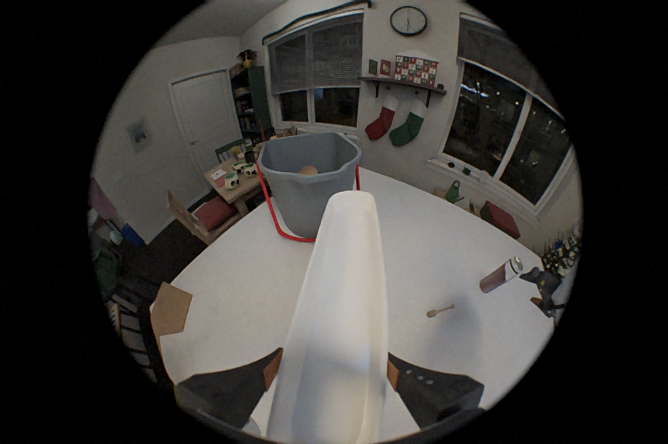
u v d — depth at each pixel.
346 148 0.471
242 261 0.408
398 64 0.673
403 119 1.045
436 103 0.794
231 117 1.880
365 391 0.056
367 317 0.106
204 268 0.368
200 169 1.817
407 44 0.570
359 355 0.081
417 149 1.141
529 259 0.331
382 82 0.890
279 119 1.952
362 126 1.304
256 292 0.343
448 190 1.076
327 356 0.082
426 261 0.417
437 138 0.970
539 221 0.547
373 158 1.468
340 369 0.073
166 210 1.409
